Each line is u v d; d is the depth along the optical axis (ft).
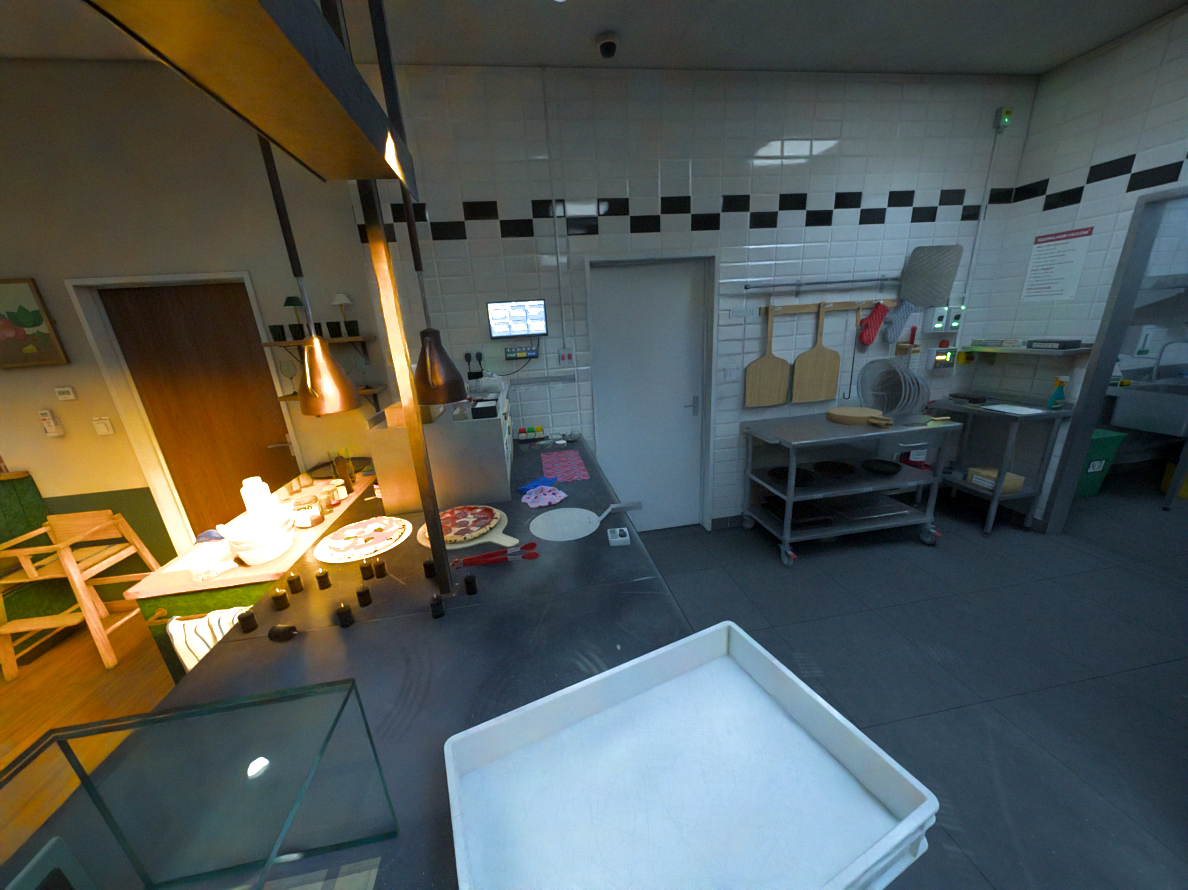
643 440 10.138
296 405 8.337
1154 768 4.783
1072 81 8.294
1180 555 8.515
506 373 8.811
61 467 7.990
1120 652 6.338
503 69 7.293
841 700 5.862
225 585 4.538
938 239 9.481
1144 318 11.037
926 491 11.536
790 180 8.596
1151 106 7.327
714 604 7.982
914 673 6.212
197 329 7.990
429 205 7.707
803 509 9.697
